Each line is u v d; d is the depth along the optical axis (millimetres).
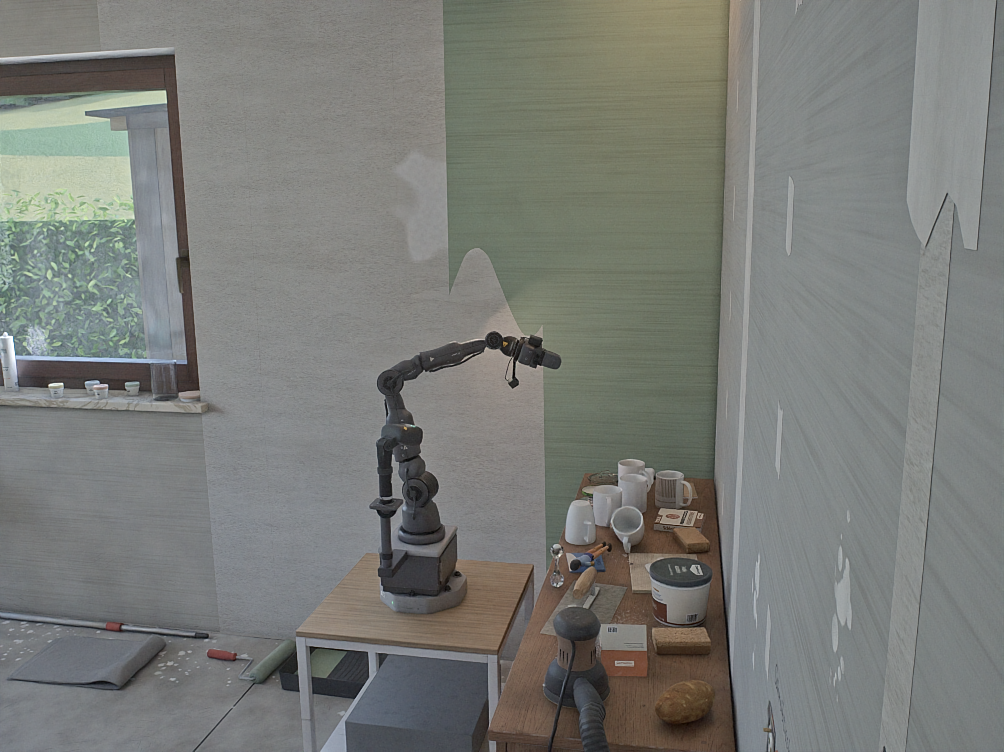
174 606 3490
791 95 980
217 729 2840
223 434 3299
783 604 924
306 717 2374
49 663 3206
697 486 2846
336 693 3017
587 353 2975
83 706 2970
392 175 2986
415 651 2272
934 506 384
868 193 546
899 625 437
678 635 1826
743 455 1599
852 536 566
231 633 3463
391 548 2292
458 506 3172
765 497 1160
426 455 3158
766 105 1303
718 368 2883
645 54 2756
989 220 323
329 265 3090
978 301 334
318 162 3026
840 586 599
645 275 2888
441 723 2430
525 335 3004
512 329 3009
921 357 412
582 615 1648
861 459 546
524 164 2894
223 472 3330
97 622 3506
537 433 3063
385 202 3008
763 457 1206
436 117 2920
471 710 2491
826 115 723
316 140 3013
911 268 436
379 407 3157
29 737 2794
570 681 1627
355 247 3060
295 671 3173
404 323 3079
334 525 3283
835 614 618
